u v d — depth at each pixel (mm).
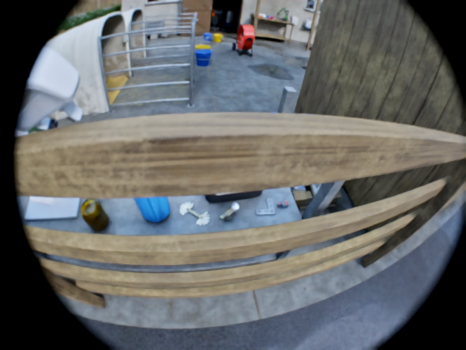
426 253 1256
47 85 118
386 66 1094
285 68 4111
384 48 1062
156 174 197
